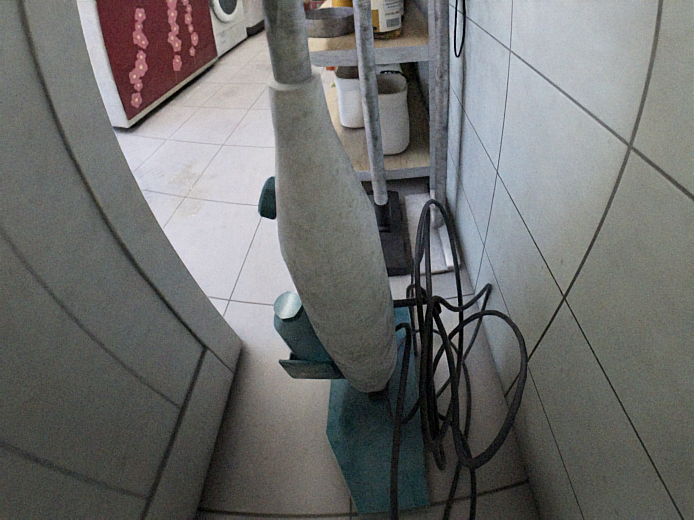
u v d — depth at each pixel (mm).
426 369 158
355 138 891
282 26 149
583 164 189
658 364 80
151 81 1120
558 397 147
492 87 401
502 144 360
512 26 331
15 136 125
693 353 67
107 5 888
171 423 147
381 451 182
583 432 109
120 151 229
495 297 335
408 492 145
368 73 518
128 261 195
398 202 697
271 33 150
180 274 256
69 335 110
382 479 156
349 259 153
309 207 148
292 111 149
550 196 231
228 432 193
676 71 114
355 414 223
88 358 114
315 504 137
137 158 800
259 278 469
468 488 151
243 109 1257
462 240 558
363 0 494
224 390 232
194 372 208
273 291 443
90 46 849
